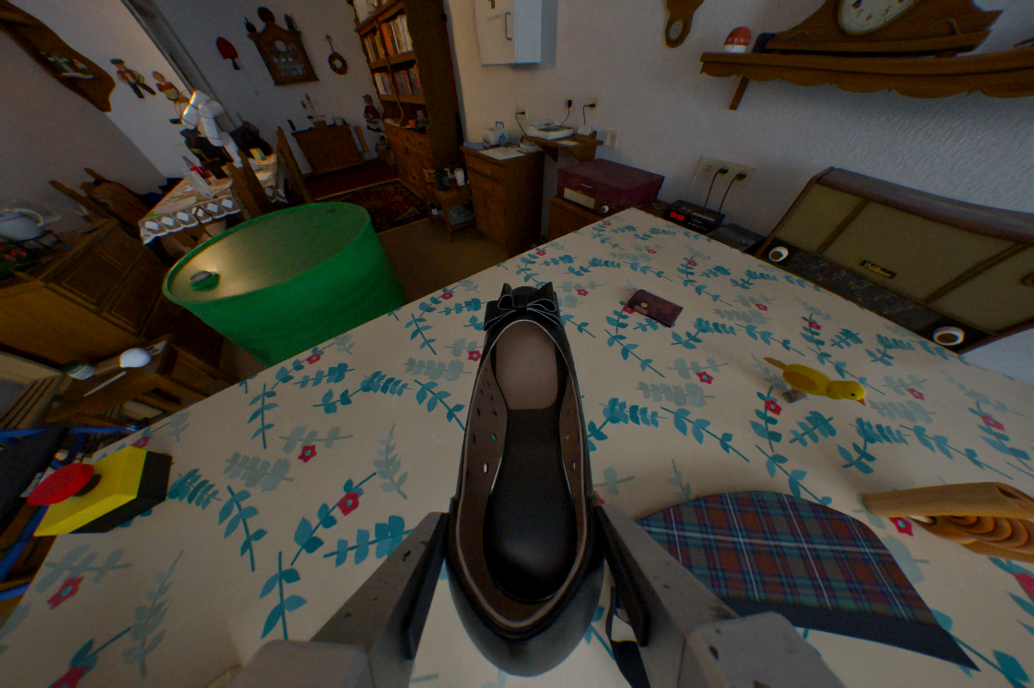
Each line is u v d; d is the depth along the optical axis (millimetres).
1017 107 425
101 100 1859
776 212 854
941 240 419
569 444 131
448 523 71
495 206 1844
